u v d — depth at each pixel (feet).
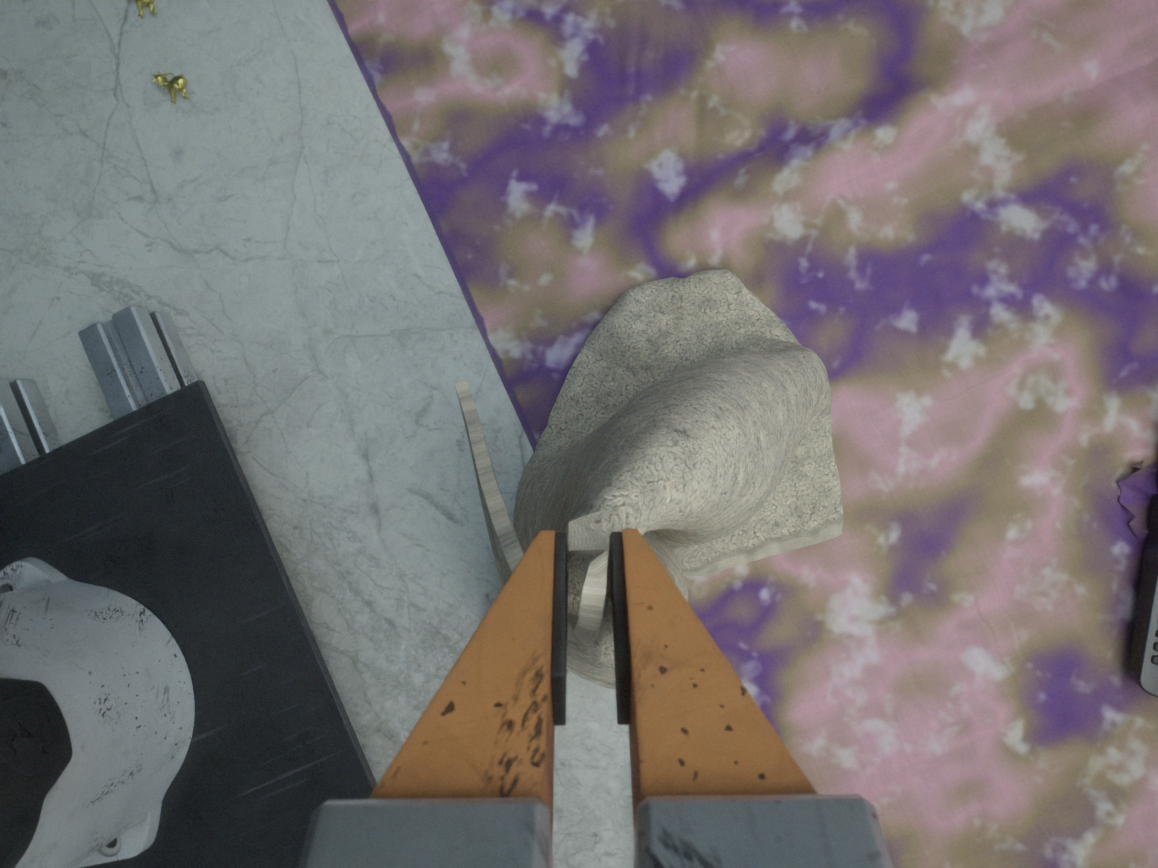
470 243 1.731
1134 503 1.590
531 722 0.378
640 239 1.686
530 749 0.365
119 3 1.813
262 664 1.618
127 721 1.483
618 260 1.693
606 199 1.703
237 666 1.623
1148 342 1.598
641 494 0.578
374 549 1.753
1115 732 1.602
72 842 1.408
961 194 1.632
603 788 1.704
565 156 1.711
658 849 0.312
